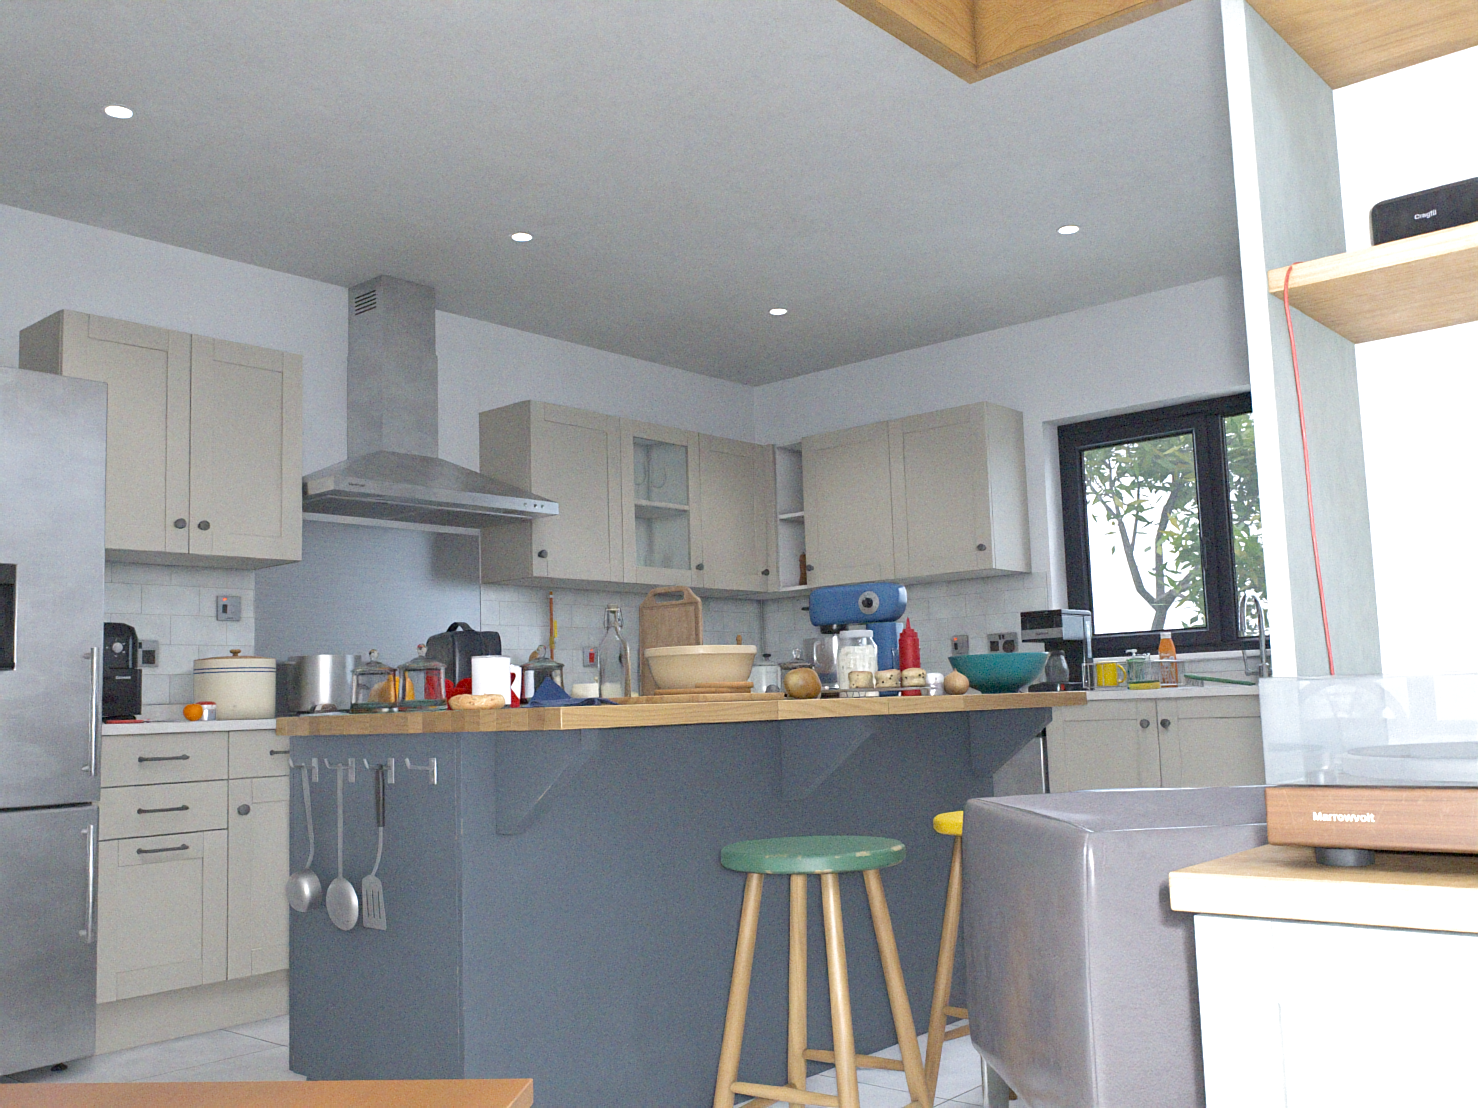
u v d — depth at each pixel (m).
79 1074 3.477
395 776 2.675
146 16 3.125
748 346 6.185
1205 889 1.019
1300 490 1.264
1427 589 1.388
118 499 4.076
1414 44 1.378
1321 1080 0.973
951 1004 3.718
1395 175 1.432
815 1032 3.259
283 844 4.088
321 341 5.040
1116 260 5.135
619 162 4.058
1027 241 4.887
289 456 4.524
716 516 6.166
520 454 5.381
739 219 4.568
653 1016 2.854
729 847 2.379
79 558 3.594
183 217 4.374
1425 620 1.387
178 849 3.792
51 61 3.320
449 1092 1.130
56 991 3.444
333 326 5.086
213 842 3.913
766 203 4.431
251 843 4.003
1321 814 1.024
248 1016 4.016
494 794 2.592
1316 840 1.025
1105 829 2.264
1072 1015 1.714
